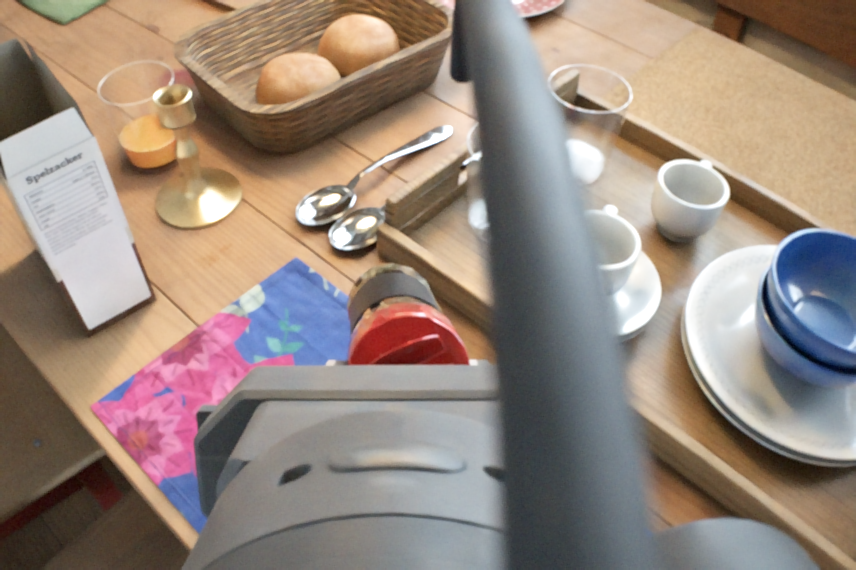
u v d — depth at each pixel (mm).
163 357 587
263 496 121
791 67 1111
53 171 481
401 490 109
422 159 708
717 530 77
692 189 613
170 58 853
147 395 567
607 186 659
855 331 480
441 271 580
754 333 529
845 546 441
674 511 479
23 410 921
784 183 649
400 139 728
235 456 169
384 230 610
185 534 498
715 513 475
